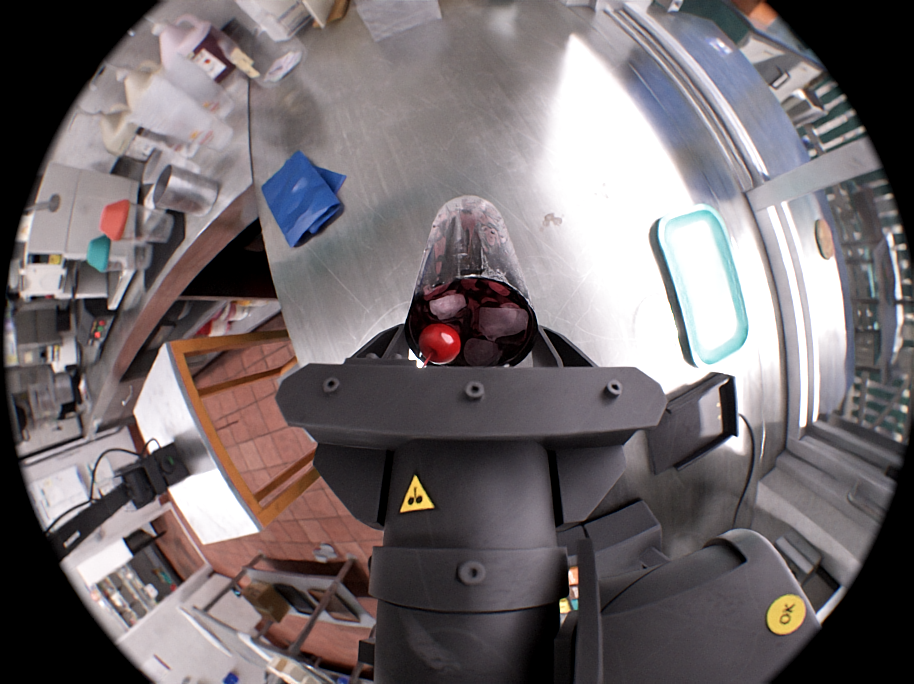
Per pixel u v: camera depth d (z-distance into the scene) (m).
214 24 0.214
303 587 1.296
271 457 1.479
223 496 0.393
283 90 0.325
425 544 0.062
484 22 0.274
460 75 0.295
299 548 1.559
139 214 0.432
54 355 0.282
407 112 0.310
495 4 0.264
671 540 0.325
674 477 0.316
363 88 0.312
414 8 0.244
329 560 1.531
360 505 0.081
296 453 1.445
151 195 0.417
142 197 0.427
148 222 0.424
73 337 0.562
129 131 0.249
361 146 0.323
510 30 0.272
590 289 0.310
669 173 0.277
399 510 0.073
